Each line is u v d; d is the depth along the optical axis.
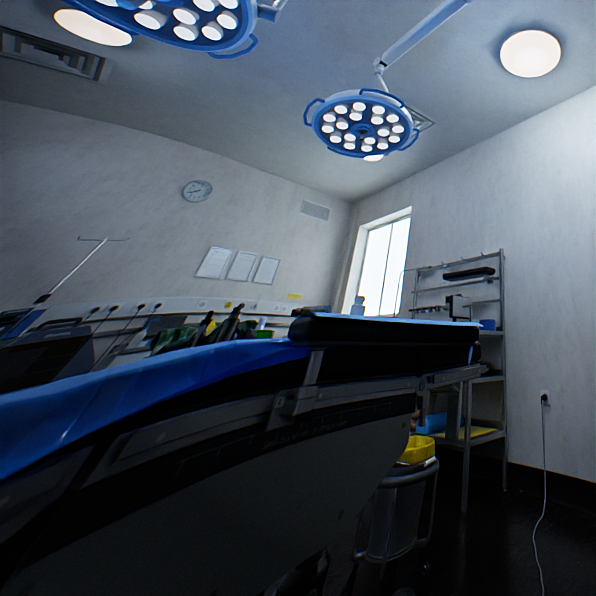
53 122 3.457
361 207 5.397
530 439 2.138
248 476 0.673
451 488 2.126
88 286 3.198
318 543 0.718
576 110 3.416
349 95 1.743
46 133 3.403
